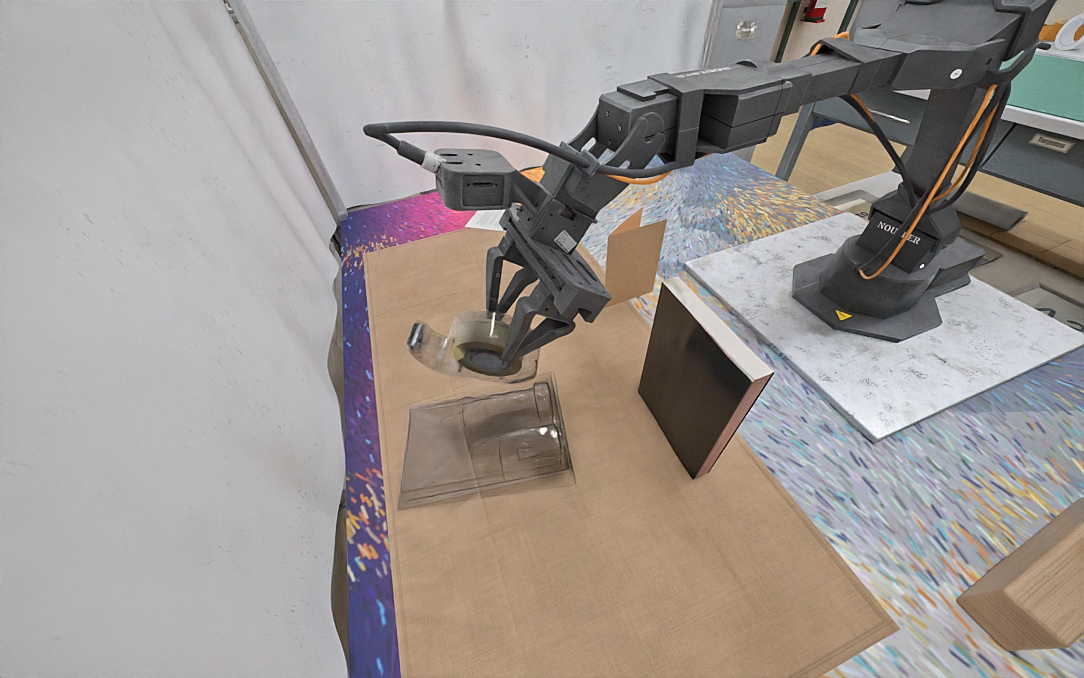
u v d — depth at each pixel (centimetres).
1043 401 50.3
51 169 24.3
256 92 70.4
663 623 37.5
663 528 43.3
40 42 27.8
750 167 100.1
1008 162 117.0
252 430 35.7
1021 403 50.3
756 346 60.0
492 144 102.0
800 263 69.4
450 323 68.4
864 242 59.1
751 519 43.2
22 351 20.3
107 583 20.1
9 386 19.2
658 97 25.5
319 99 83.1
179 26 49.8
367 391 59.6
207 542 27.9
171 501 26.0
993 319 58.6
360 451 52.6
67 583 18.4
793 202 87.2
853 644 35.4
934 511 42.5
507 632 37.9
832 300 62.3
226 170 48.3
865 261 57.4
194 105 44.8
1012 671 33.6
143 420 25.8
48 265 22.4
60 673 16.5
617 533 43.2
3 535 17.0
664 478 47.0
